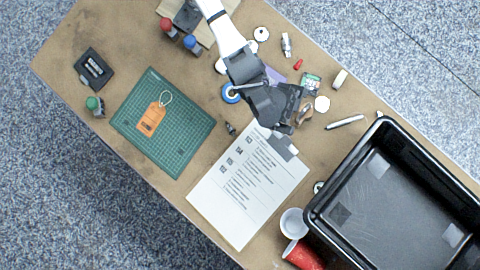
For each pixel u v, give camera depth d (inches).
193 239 104.44
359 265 66.62
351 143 76.75
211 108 76.82
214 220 75.11
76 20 77.70
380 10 109.64
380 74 108.35
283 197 75.62
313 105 77.16
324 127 76.89
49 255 103.40
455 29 109.60
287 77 77.47
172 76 77.16
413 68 108.61
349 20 109.29
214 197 75.42
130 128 76.15
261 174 75.87
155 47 77.52
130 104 76.48
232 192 75.54
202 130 76.34
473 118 107.88
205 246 104.36
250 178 75.78
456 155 107.09
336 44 108.75
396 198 75.89
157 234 104.37
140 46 77.49
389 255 75.10
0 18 107.96
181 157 75.91
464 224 75.45
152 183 75.62
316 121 76.95
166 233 104.43
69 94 76.59
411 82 108.32
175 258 104.00
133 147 76.05
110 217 104.47
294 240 75.04
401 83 108.26
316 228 66.92
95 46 77.36
